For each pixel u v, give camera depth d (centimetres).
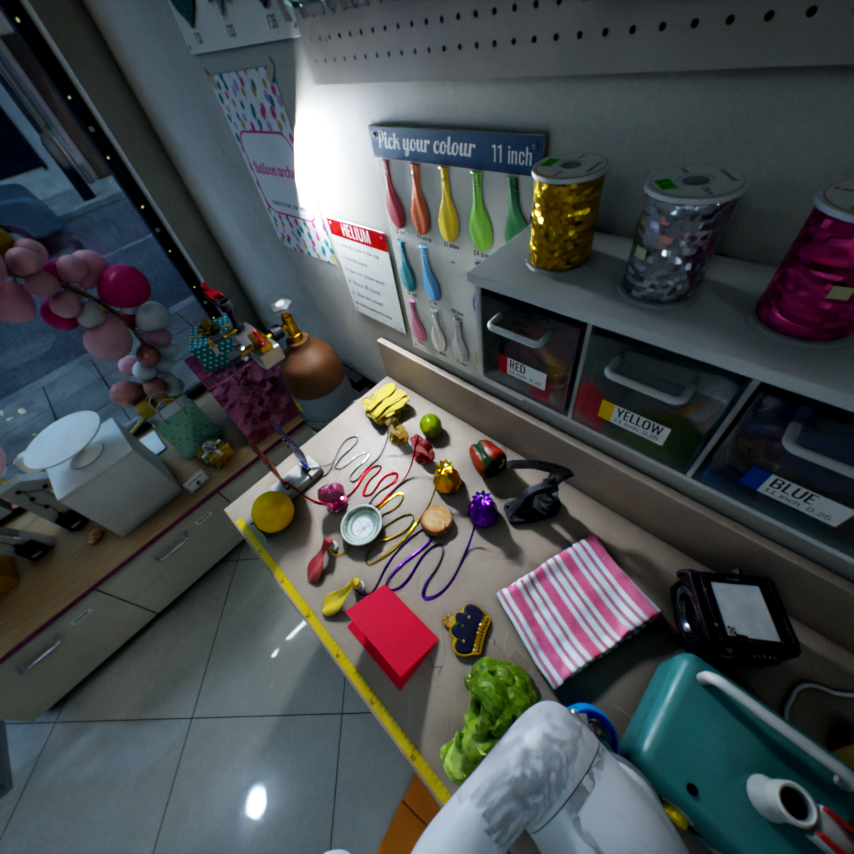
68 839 128.3
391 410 103.3
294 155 83.9
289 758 132.5
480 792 24.9
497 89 46.3
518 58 41.2
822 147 31.5
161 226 155.9
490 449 85.7
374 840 116.4
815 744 42.5
